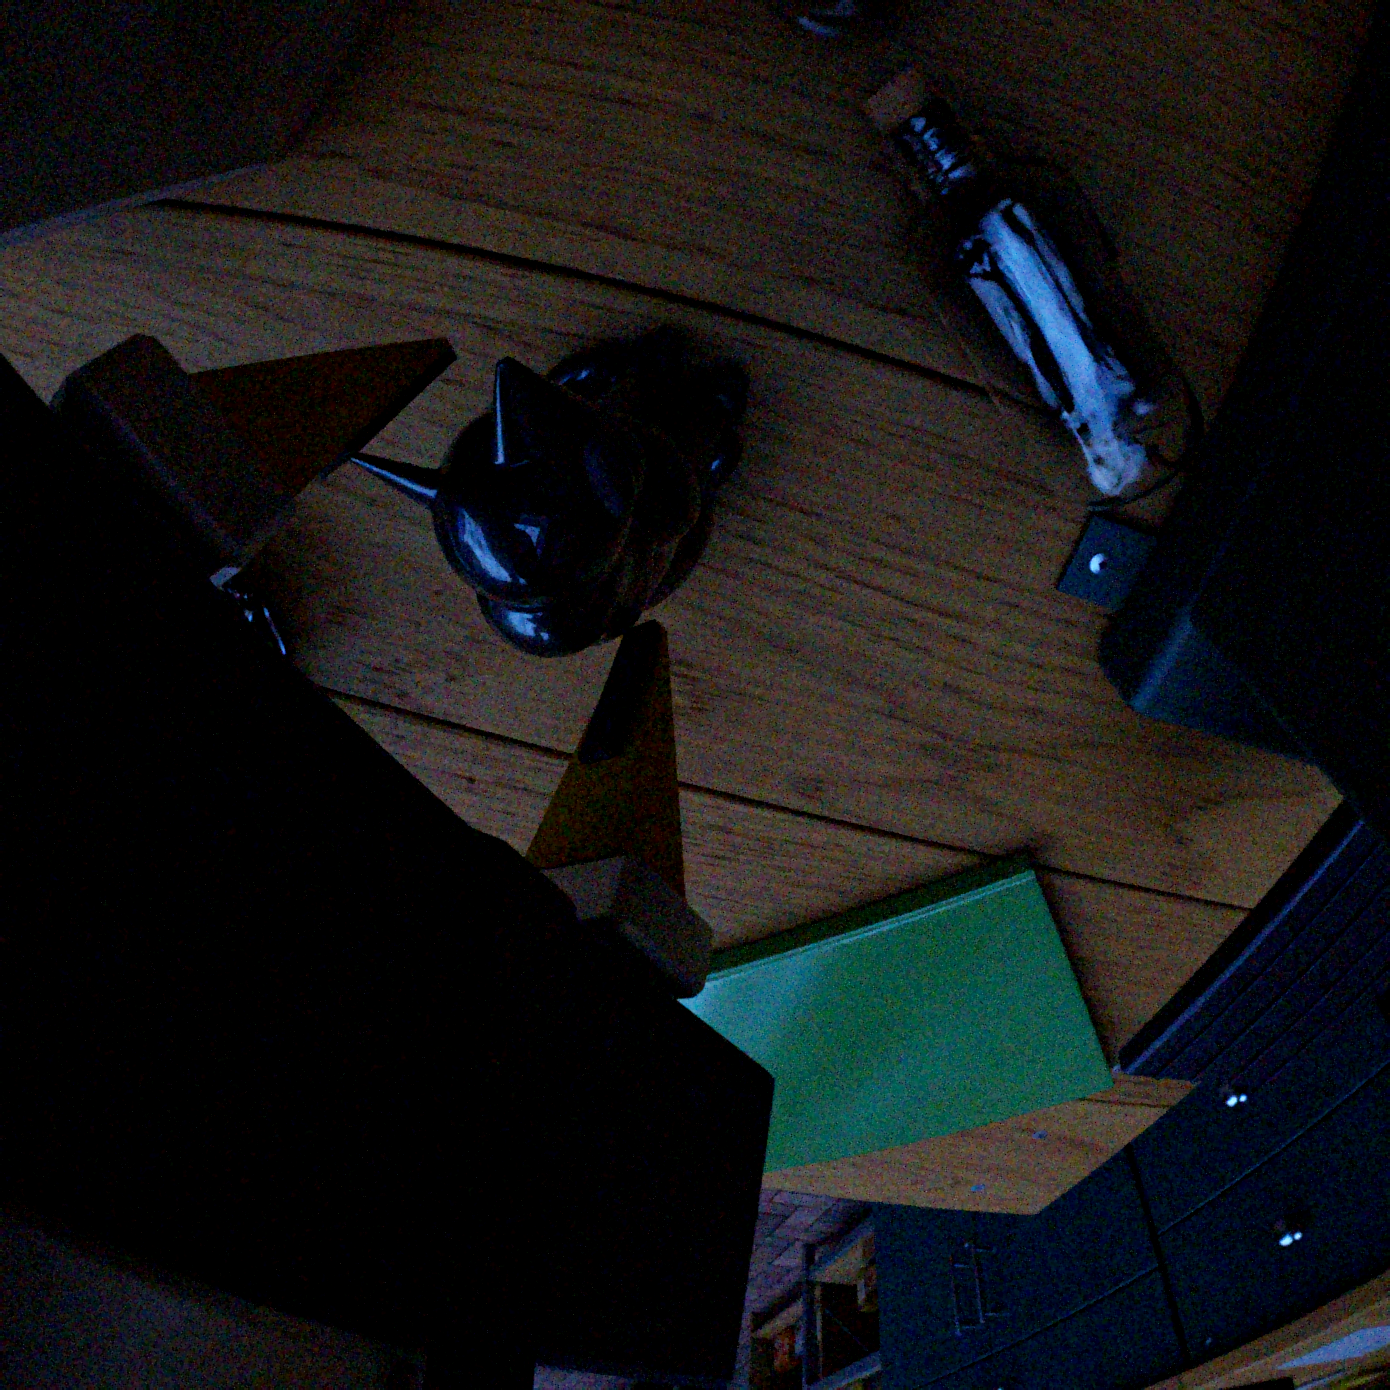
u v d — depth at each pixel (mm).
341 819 60
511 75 154
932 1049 306
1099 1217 1050
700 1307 76
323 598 229
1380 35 120
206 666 53
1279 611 143
